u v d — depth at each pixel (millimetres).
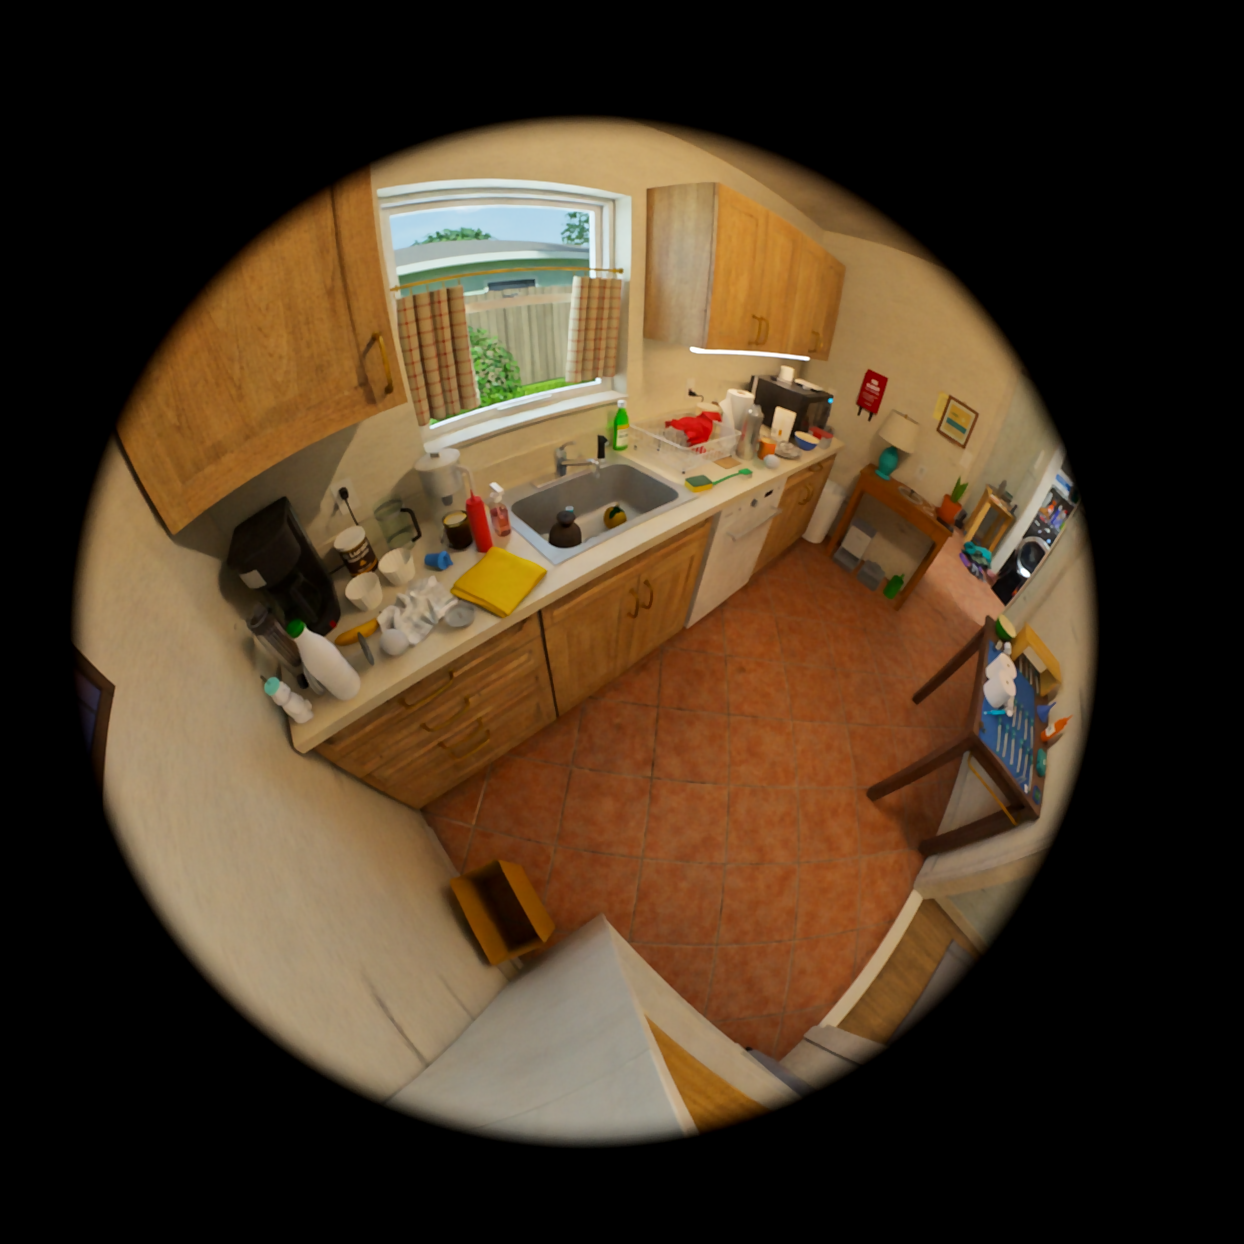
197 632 462
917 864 1064
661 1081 101
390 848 868
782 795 1412
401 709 900
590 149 451
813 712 1660
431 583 963
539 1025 305
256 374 378
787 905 1098
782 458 1516
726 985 913
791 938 1000
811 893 1111
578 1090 121
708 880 1214
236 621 660
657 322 1095
